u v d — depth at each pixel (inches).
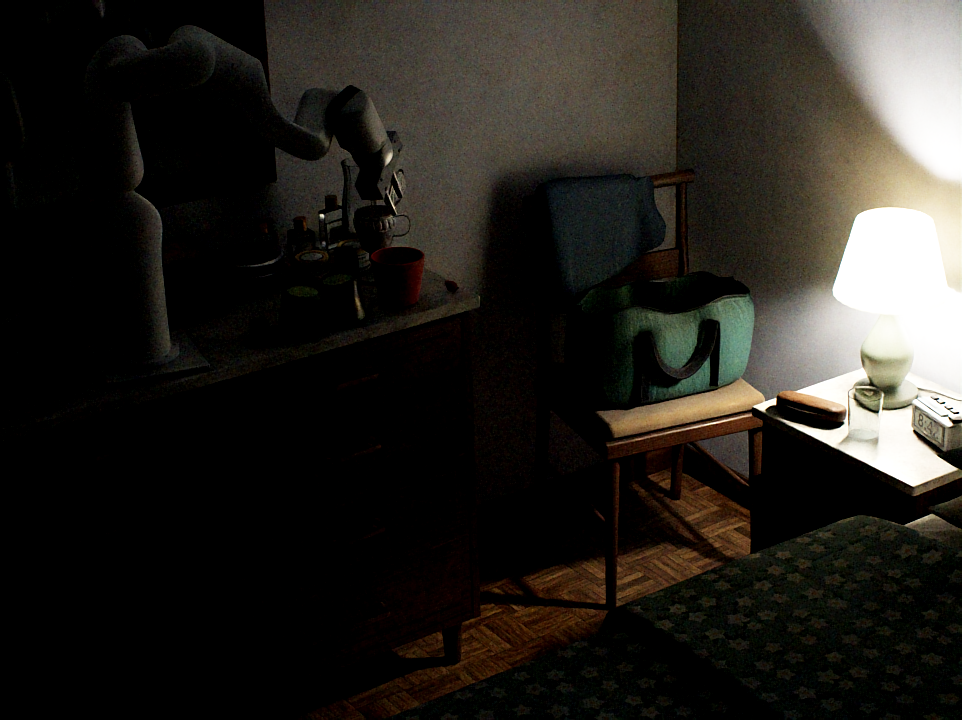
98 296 153.54
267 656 158.70
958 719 120.82
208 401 148.10
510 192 182.89
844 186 174.25
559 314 190.94
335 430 155.42
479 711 124.92
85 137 143.75
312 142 140.06
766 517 168.72
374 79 170.65
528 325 189.17
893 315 164.23
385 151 143.34
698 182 191.15
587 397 175.60
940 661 126.76
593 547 190.78
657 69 188.19
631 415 174.79
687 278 181.87
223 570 153.58
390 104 172.39
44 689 147.95
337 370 153.70
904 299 159.69
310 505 156.58
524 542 192.12
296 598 158.71
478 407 188.88
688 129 190.40
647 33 186.11
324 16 165.91
